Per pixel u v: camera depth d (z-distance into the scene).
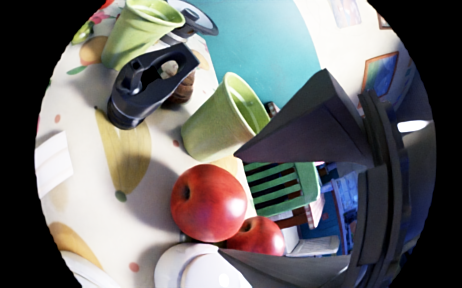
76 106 0.074
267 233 0.147
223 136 0.156
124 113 0.100
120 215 0.093
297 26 0.408
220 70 0.588
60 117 0.054
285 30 0.431
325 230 2.102
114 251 0.071
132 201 0.108
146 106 0.103
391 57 0.424
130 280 0.066
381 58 0.475
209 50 0.477
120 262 0.070
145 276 0.081
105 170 0.095
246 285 0.162
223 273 0.106
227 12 0.332
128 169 0.116
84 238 0.052
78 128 0.076
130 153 0.123
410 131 1.258
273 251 0.140
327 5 0.263
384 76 0.682
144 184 0.125
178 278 0.083
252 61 0.577
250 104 0.210
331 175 3.415
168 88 0.114
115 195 0.096
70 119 0.067
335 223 2.029
